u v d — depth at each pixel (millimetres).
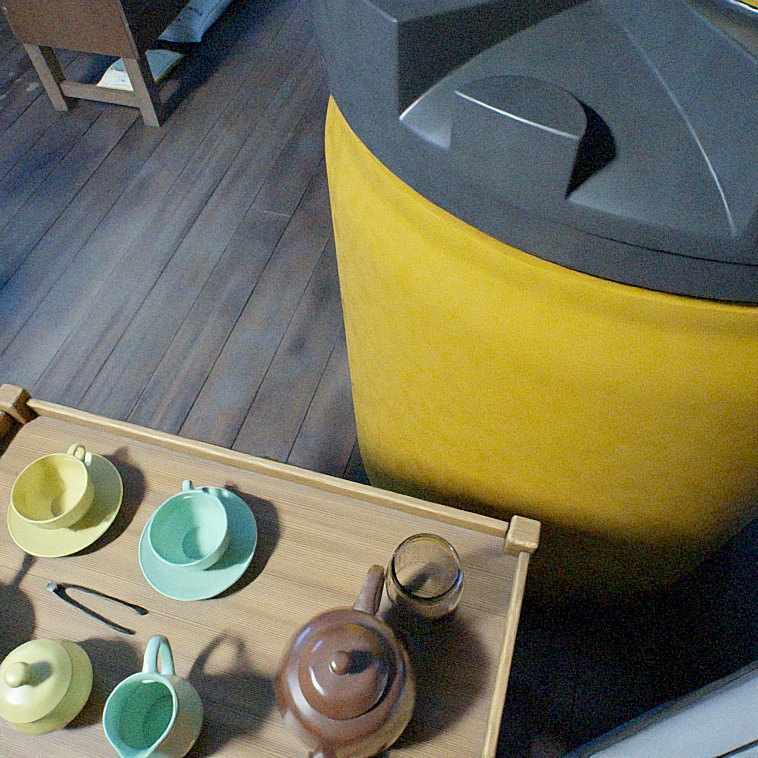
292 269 2019
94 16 2117
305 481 824
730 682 770
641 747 674
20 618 761
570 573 1246
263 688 710
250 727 690
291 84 2559
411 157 673
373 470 1492
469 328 782
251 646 735
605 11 605
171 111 2491
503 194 605
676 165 548
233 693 709
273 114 2457
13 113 2521
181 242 2108
